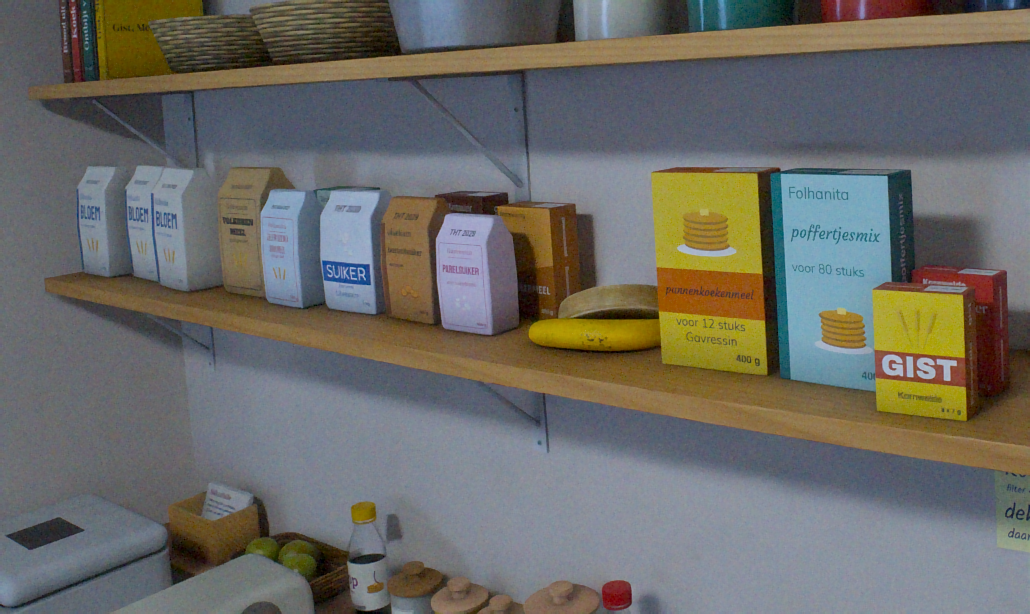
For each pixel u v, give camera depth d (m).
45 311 1.628
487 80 1.341
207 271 1.460
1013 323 0.978
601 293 1.058
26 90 1.613
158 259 1.490
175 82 1.326
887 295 0.816
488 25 1.100
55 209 1.647
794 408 0.846
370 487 1.543
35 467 1.604
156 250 1.491
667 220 0.982
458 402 1.416
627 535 1.263
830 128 1.073
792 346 0.920
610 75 1.228
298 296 1.304
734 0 0.928
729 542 1.178
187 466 1.822
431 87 1.402
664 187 0.981
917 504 1.045
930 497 1.036
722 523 1.182
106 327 1.711
